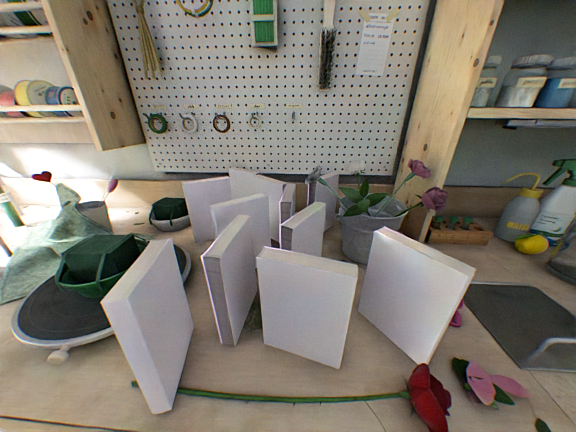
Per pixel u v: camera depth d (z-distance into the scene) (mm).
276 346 355
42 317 360
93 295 391
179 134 730
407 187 668
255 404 286
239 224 357
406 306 324
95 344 360
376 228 484
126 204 882
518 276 510
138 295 221
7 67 688
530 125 483
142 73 654
